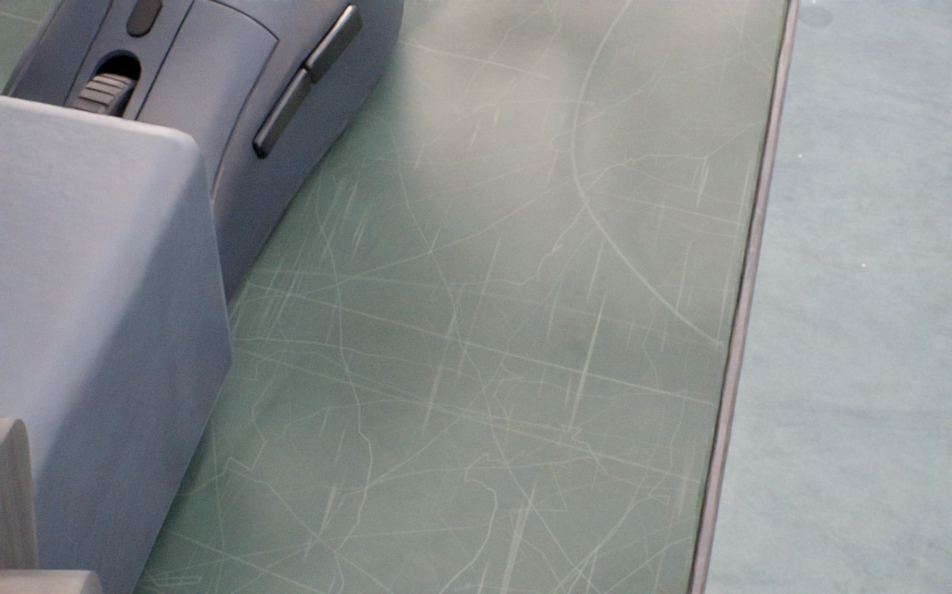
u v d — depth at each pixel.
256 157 0.292
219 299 0.254
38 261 0.213
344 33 0.307
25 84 0.292
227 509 0.266
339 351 0.289
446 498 0.268
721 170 0.323
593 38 0.350
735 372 0.289
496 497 0.269
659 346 0.292
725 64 0.345
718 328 0.295
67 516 0.206
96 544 0.220
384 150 0.324
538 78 0.341
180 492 0.268
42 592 0.112
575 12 0.356
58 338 0.205
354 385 0.284
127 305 0.214
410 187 0.317
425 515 0.266
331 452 0.274
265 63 0.292
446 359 0.288
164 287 0.227
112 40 0.290
